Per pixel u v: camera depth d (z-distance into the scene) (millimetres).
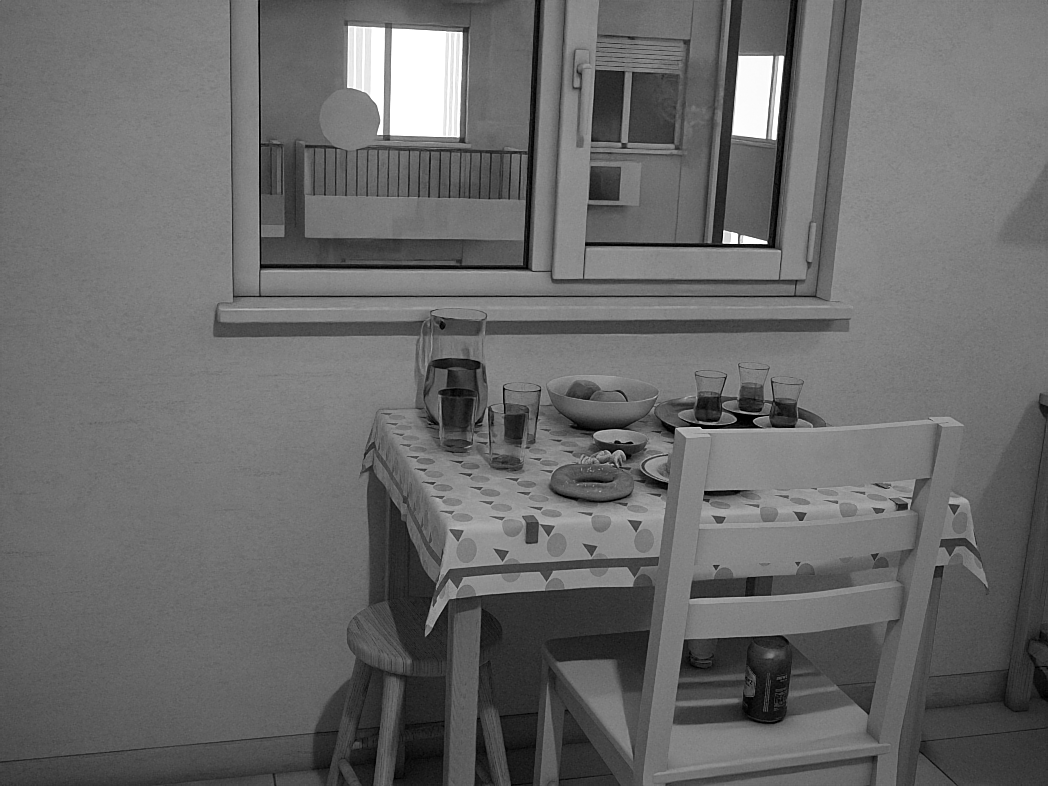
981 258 2689
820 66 2521
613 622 2672
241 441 2367
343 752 2286
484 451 2158
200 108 2202
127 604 2386
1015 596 2937
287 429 2384
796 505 1954
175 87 2183
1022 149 2651
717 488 1613
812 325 2623
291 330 2340
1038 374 2801
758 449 1611
